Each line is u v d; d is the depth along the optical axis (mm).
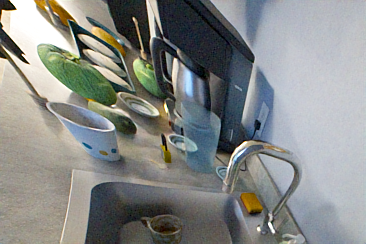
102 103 531
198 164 608
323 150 446
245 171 757
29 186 340
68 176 376
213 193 559
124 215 487
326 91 432
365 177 362
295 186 396
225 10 863
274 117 618
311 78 469
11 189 328
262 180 681
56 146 404
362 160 365
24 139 387
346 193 399
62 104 382
